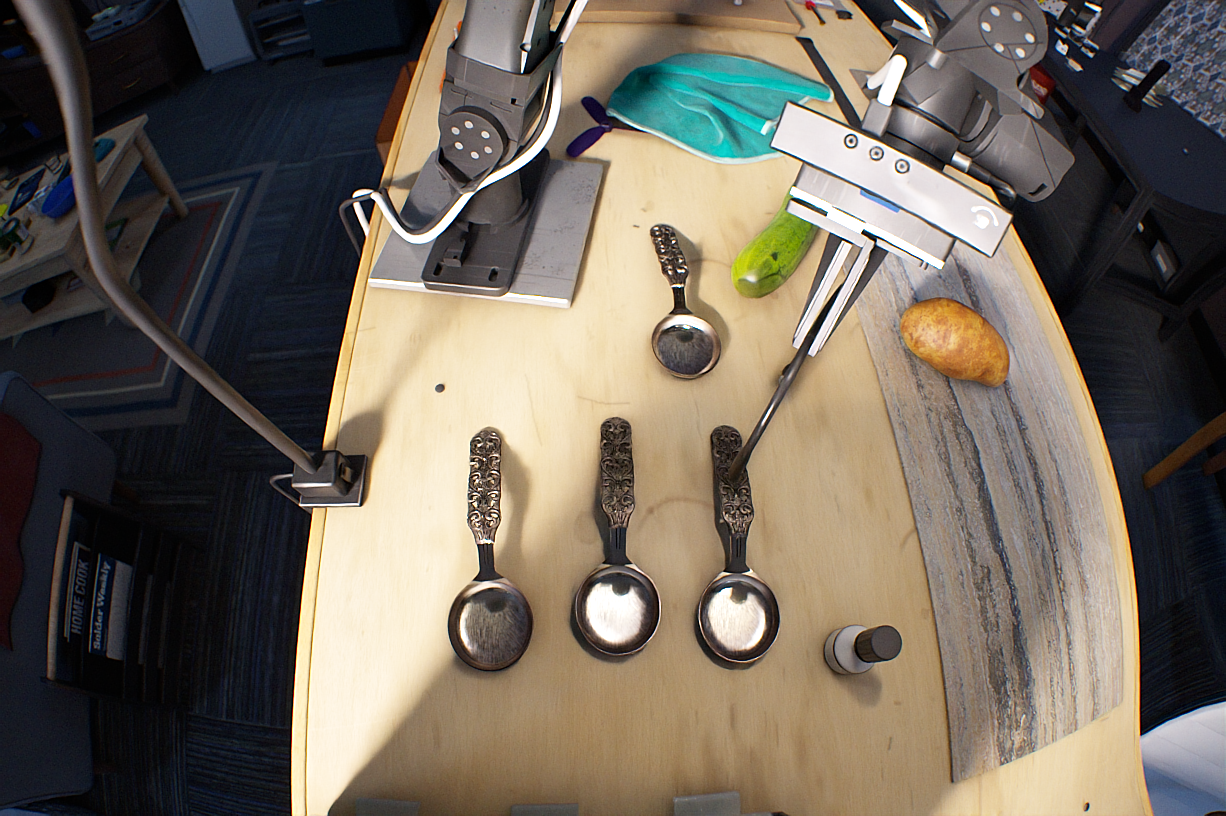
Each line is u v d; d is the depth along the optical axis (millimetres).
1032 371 445
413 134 567
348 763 320
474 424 420
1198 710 367
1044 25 172
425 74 621
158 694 1038
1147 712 1003
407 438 415
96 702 1041
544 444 414
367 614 361
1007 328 465
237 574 1209
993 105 241
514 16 292
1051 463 407
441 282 451
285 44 2134
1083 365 1492
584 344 450
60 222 1130
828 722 333
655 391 433
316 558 376
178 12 1838
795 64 645
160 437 1354
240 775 1017
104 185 1210
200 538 1241
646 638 350
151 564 1115
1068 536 380
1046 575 367
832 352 451
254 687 1103
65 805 852
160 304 1548
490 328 456
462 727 332
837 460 410
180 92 2163
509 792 316
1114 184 2038
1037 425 422
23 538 787
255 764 1031
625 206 517
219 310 1531
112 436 1354
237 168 1821
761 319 463
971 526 385
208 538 1242
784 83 593
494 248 466
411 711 335
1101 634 343
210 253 1632
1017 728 320
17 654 700
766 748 328
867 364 446
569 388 433
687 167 543
